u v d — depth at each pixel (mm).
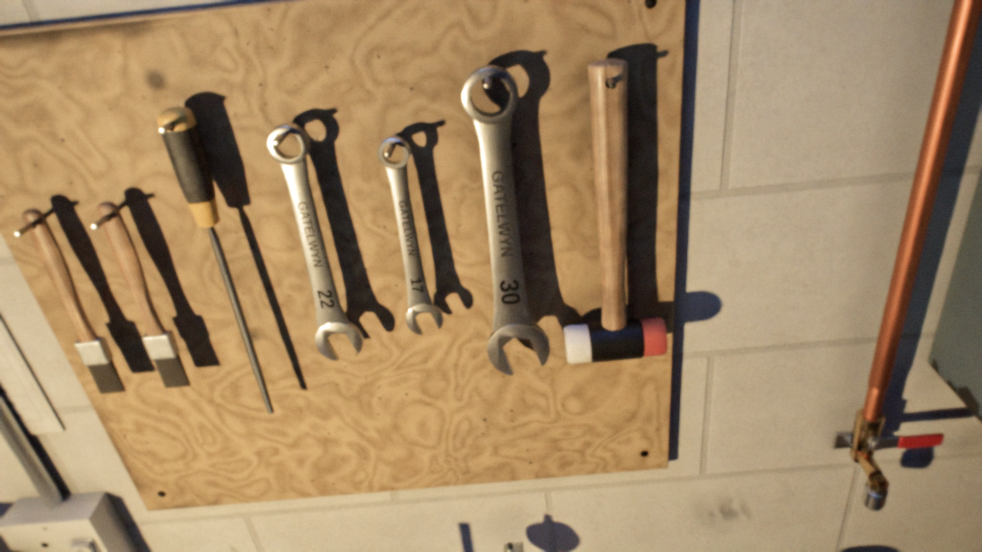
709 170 669
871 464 802
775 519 930
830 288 742
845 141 656
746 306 751
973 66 622
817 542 956
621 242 640
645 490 896
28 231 632
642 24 580
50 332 749
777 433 849
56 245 643
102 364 704
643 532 938
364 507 901
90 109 607
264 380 717
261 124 617
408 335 739
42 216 630
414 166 641
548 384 778
